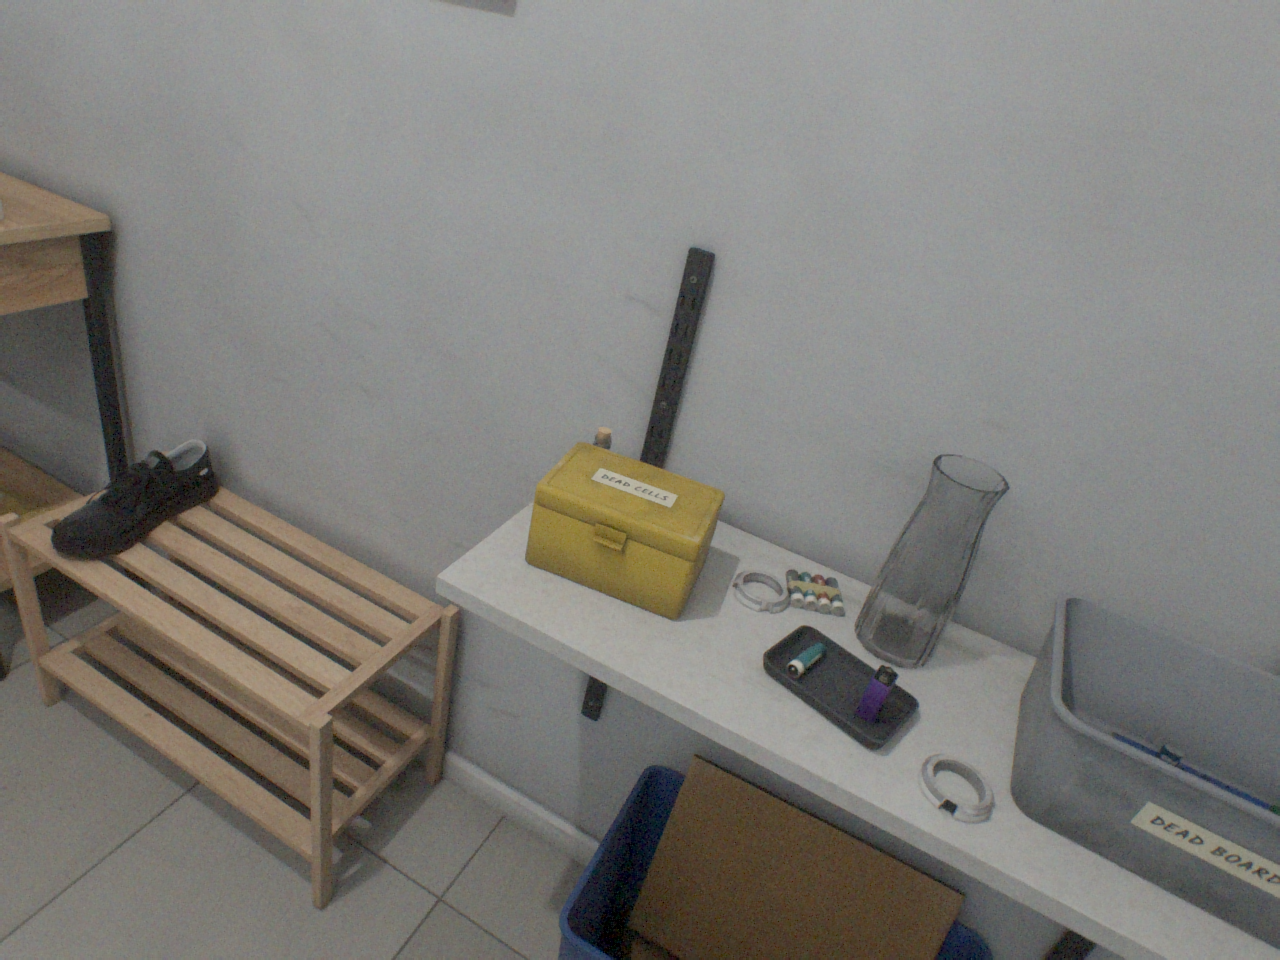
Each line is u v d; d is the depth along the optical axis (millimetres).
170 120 1135
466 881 1254
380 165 992
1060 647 659
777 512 913
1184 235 643
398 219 1010
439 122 929
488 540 837
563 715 1214
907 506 838
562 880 1285
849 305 789
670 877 1092
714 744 1091
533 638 742
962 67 671
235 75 1048
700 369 891
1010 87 660
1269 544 695
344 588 1219
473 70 884
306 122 1021
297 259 1120
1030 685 732
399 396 1125
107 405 1396
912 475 823
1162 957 561
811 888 1019
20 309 1209
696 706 686
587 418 988
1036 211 684
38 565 1421
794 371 841
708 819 1063
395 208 1006
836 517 881
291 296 1153
